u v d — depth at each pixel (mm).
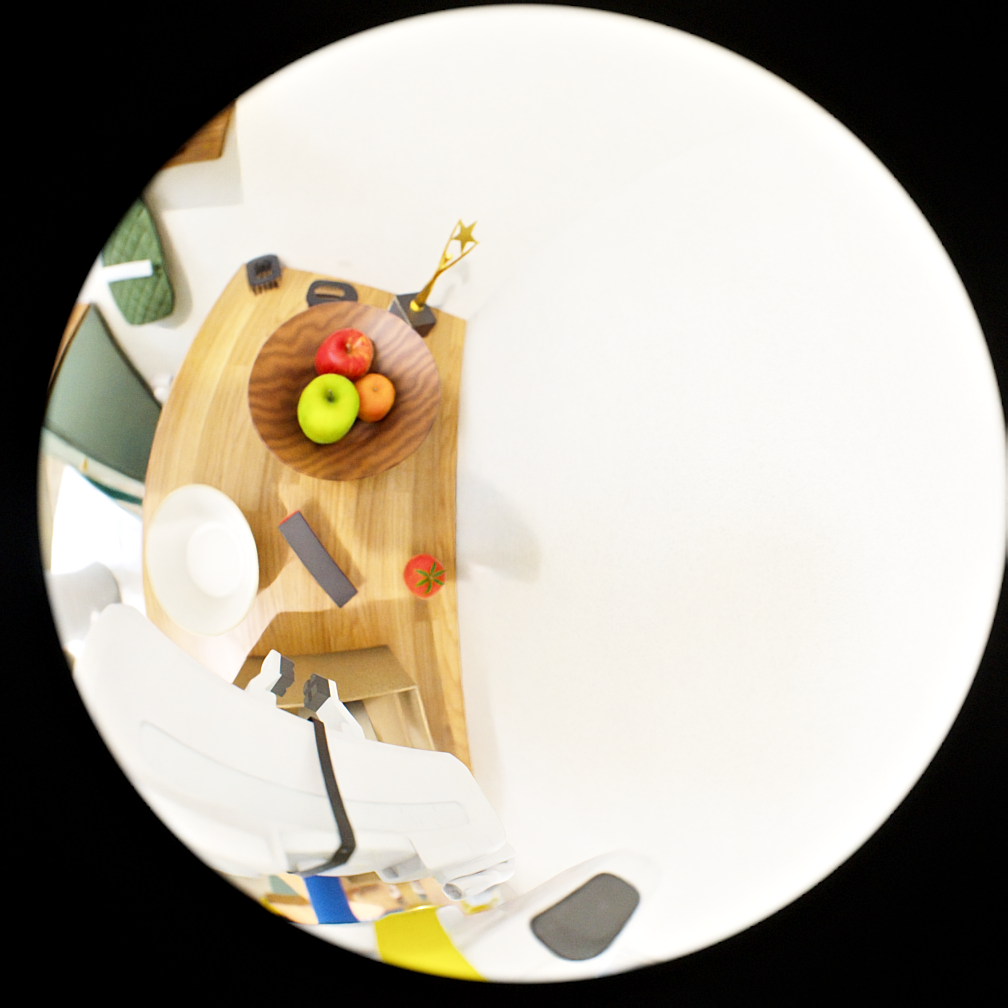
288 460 217
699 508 157
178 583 124
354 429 320
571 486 247
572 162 174
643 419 195
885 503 58
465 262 348
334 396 253
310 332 250
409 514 365
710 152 93
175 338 216
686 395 168
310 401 224
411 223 256
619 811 137
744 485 134
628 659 180
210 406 188
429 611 358
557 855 158
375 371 342
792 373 106
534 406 298
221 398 199
